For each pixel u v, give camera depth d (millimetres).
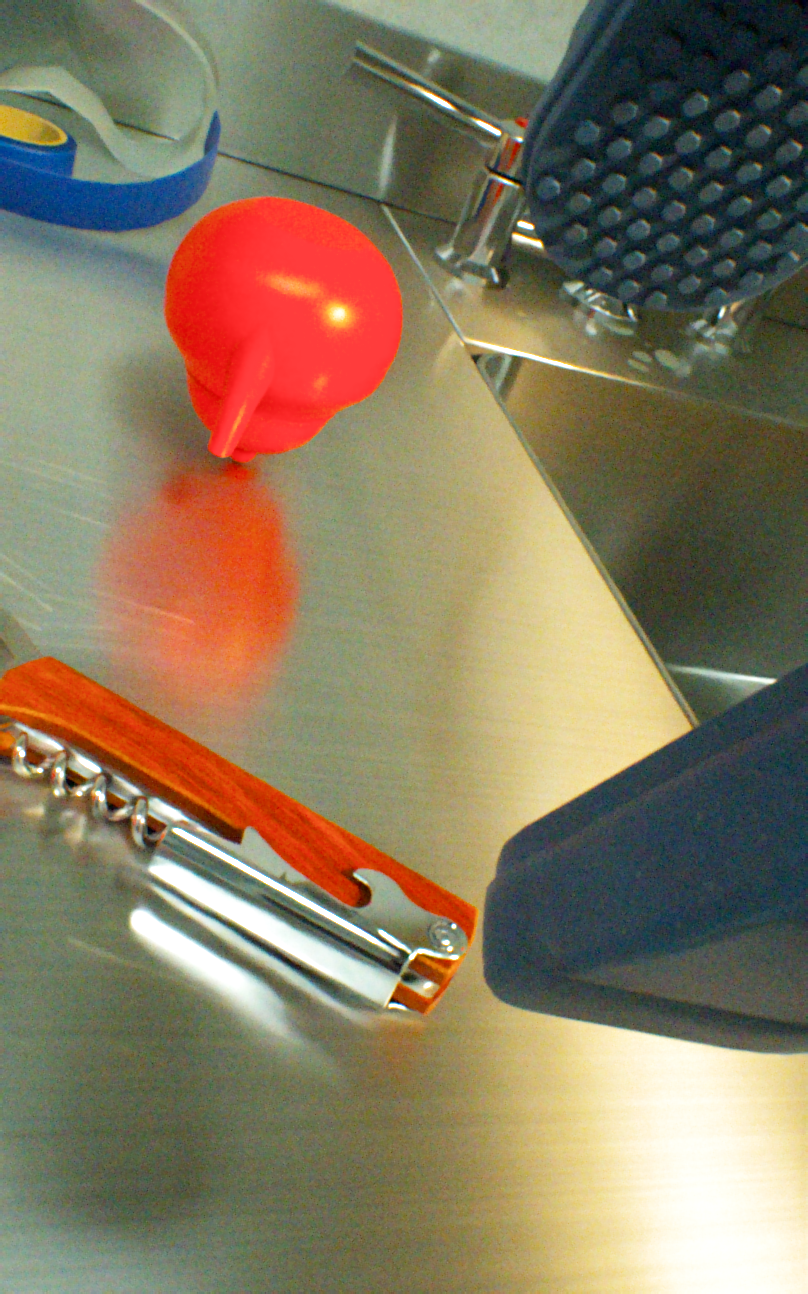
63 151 497
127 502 333
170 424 378
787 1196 221
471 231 608
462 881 258
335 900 216
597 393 578
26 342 388
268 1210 184
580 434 592
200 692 278
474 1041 225
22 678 239
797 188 133
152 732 239
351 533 363
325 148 653
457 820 274
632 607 679
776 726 63
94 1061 194
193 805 229
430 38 639
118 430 363
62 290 431
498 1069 221
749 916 62
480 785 287
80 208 476
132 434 364
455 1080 216
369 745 284
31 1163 177
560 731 318
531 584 378
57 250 459
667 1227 207
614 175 133
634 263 144
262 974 220
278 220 322
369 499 385
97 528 317
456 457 436
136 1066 196
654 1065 236
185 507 341
